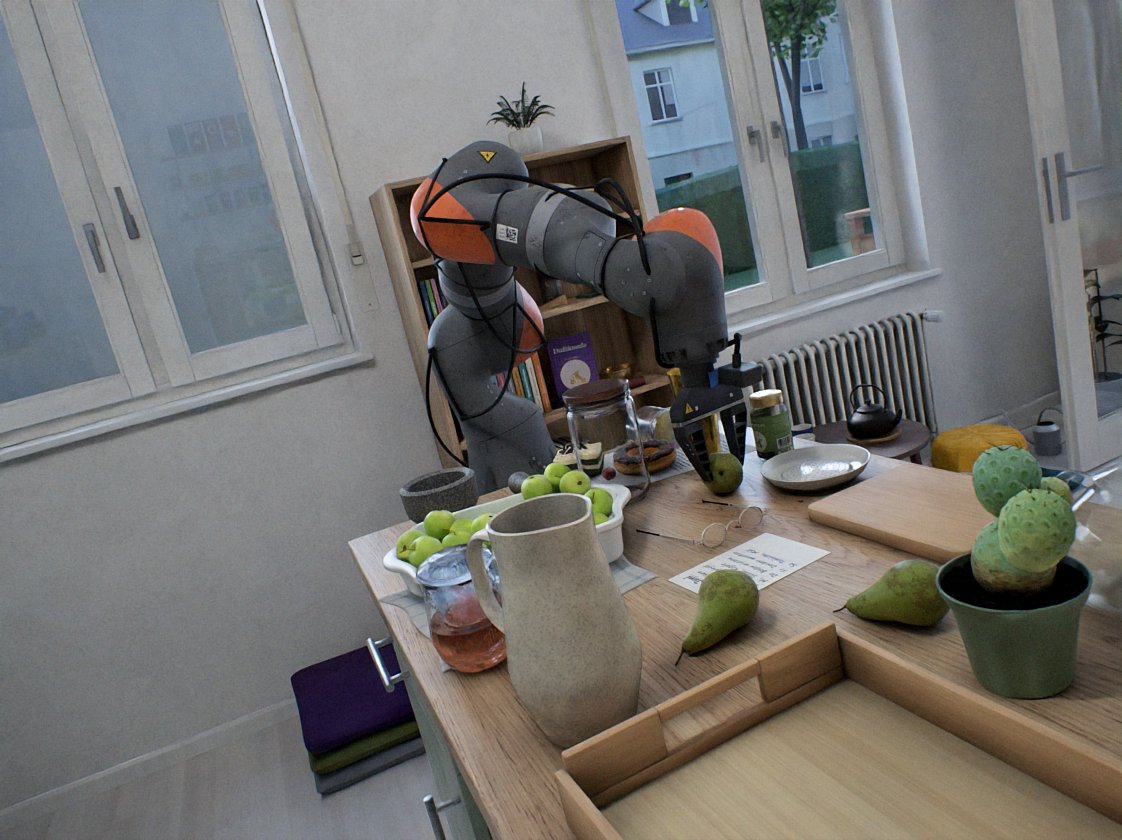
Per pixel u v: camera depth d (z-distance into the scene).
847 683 0.647
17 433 2.415
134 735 2.504
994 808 0.489
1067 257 2.892
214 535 2.532
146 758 2.512
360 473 2.682
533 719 0.716
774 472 1.152
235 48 2.419
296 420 2.588
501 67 2.712
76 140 2.391
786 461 1.176
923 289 3.496
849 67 3.405
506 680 0.792
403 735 2.249
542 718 0.651
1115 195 3.570
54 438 2.315
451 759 0.996
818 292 3.451
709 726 0.648
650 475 1.308
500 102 2.536
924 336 3.412
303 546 2.638
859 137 3.494
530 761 0.658
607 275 1.079
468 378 1.642
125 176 2.374
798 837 0.505
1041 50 2.743
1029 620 0.556
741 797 0.551
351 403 2.647
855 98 3.449
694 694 0.599
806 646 0.637
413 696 1.281
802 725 0.610
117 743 2.487
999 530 0.551
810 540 0.938
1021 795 0.494
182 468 2.477
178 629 2.521
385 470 2.712
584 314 2.892
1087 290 3.822
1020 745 0.507
